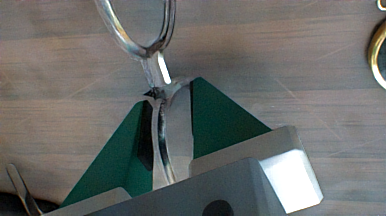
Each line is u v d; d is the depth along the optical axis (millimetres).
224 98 132
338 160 177
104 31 168
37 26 173
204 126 124
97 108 189
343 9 145
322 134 172
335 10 145
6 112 202
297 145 97
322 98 164
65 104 192
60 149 208
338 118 167
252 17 153
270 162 97
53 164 214
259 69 163
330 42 152
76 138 202
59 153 209
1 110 202
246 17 153
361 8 143
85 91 186
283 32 153
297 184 101
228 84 169
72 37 173
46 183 223
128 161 127
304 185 101
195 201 82
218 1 152
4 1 170
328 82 160
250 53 160
